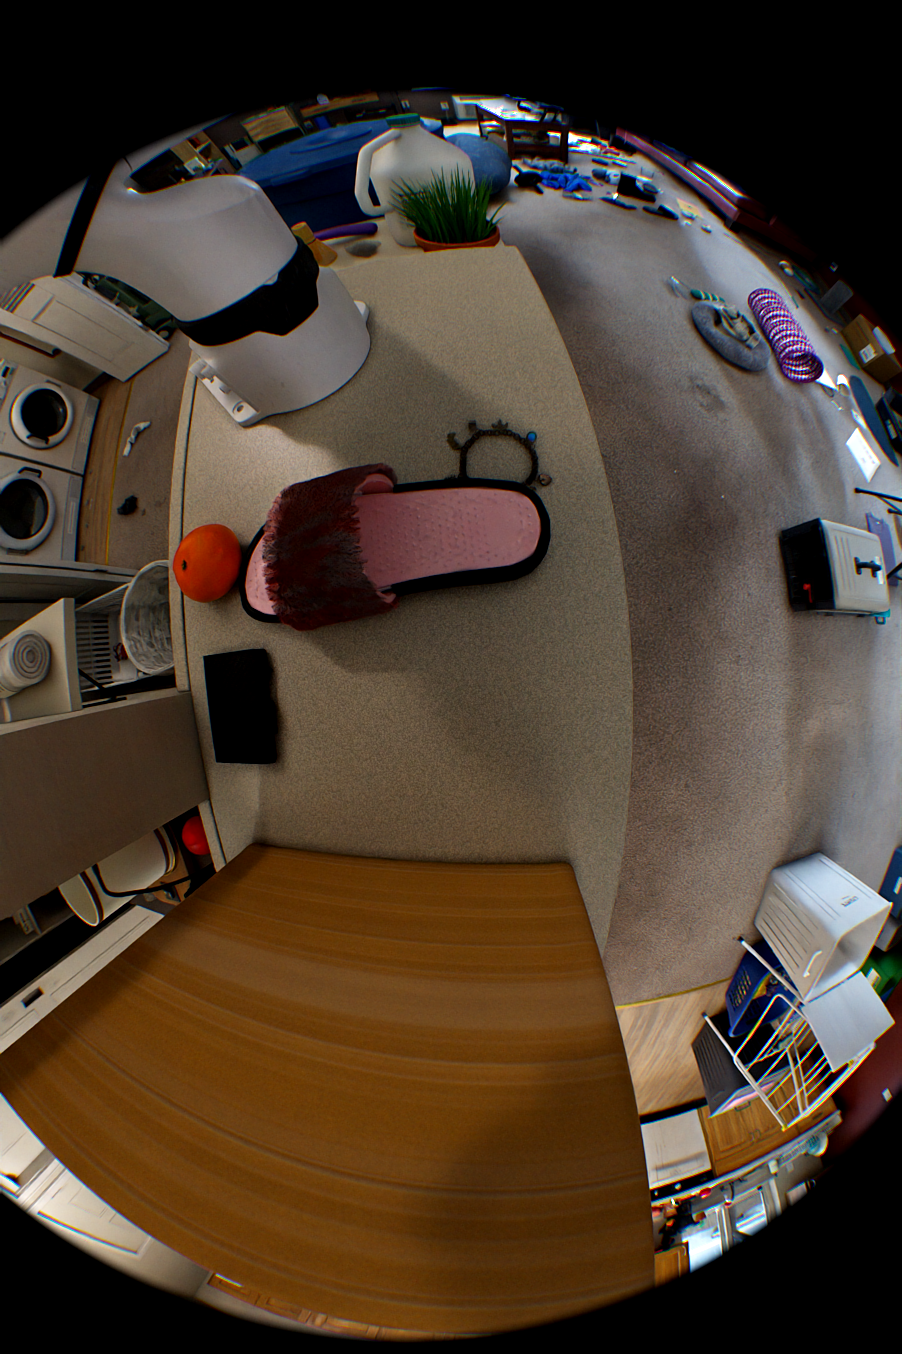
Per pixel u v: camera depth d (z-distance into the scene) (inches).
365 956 8.12
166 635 45.76
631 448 37.16
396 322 9.52
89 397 47.72
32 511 49.31
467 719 11.67
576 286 31.17
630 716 10.62
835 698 34.44
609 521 9.73
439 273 8.56
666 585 39.83
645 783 44.46
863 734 32.98
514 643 11.01
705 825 43.19
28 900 5.73
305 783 13.15
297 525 8.63
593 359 34.91
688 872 44.68
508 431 9.62
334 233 10.42
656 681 42.20
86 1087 2.81
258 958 7.79
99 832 8.76
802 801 38.34
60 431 42.98
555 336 8.54
